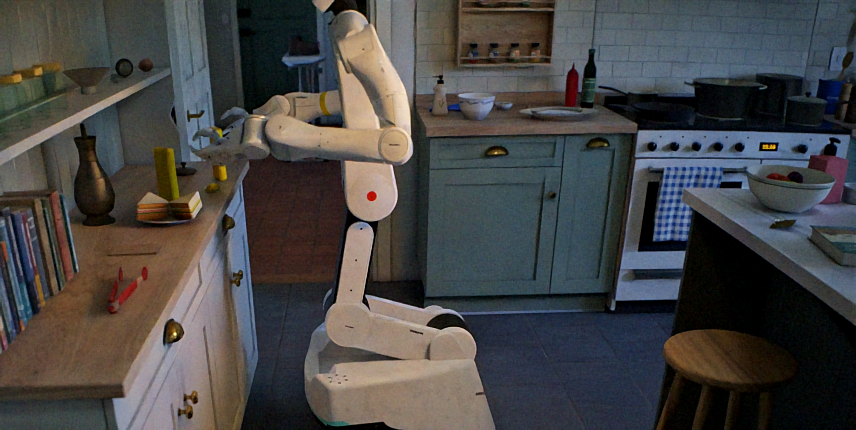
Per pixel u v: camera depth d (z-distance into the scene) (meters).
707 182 3.414
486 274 3.734
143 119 2.816
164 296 1.675
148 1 2.628
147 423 1.570
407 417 2.499
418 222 4.138
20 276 1.533
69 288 1.731
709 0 3.660
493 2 3.604
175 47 3.011
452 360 2.552
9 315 1.473
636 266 3.667
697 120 3.482
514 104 3.891
